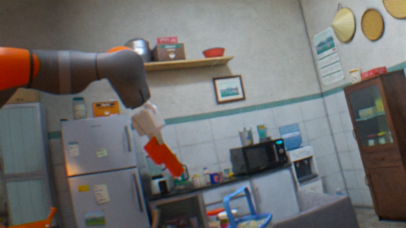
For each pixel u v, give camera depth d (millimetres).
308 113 4537
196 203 3168
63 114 2887
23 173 2183
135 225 2400
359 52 4195
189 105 3709
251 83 4254
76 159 2345
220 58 3836
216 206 3014
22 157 2232
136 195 2512
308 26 5015
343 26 4238
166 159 1031
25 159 2241
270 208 3299
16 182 2119
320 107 4677
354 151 4263
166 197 2774
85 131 2477
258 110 4162
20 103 2472
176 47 3631
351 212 2005
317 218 1885
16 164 2177
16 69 753
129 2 3733
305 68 4790
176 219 2973
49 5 3164
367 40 4088
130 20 3668
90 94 3125
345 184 4401
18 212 2029
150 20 3810
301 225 1820
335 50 4540
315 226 1855
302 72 4738
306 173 3915
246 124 4003
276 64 4559
